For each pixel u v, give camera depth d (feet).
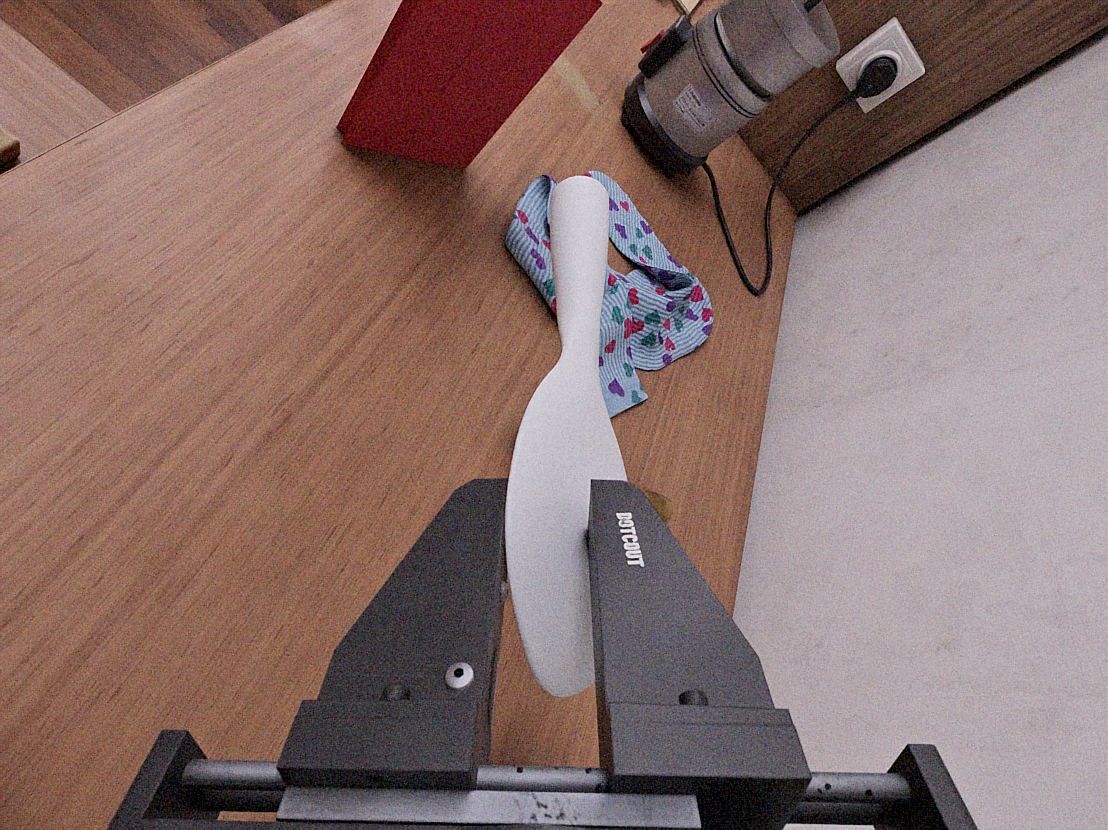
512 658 1.271
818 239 2.989
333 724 0.348
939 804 0.329
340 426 1.190
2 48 1.314
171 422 1.002
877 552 1.629
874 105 2.663
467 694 0.385
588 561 0.594
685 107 2.149
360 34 1.570
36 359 0.913
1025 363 1.665
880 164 3.012
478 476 1.364
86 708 0.825
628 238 2.061
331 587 1.082
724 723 0.348
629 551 0.486
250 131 1.272
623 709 0.355
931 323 2.034
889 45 2.481
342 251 1.323
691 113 2.154
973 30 2.432
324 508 1.119
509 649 1.273
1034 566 1.321
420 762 0.330
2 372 0.882
